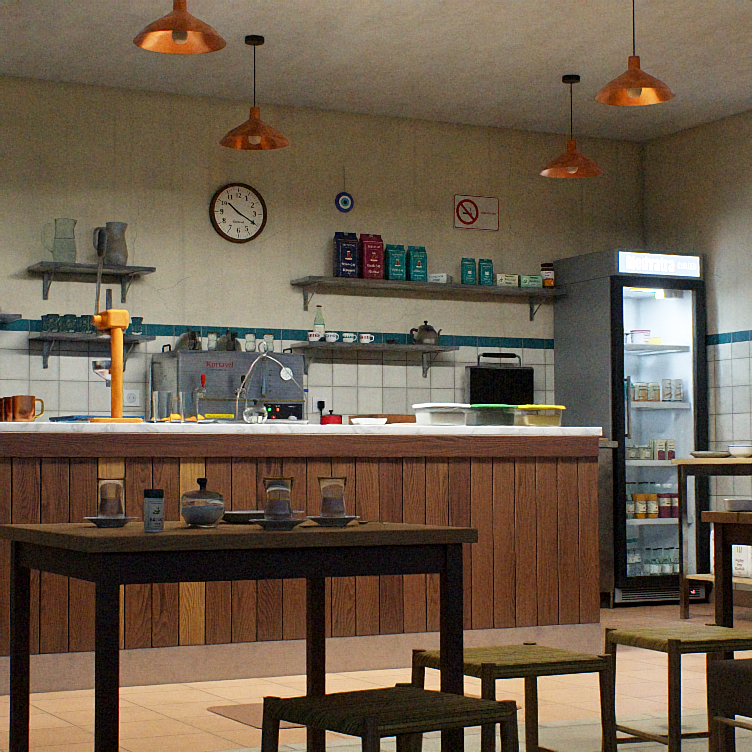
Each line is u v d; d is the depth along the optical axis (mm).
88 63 7896
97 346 8272
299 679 5927
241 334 8628
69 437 5699
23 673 3438
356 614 6168
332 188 8912
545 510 6567
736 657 6562
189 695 5522
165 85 8351
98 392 8263
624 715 5032
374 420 6333
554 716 5016
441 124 9240
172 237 8483
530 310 9436
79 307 8241
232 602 5946
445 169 9237
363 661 6166
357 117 9003
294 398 8298
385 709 2698
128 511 5787
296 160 8823
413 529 3072
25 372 8101
